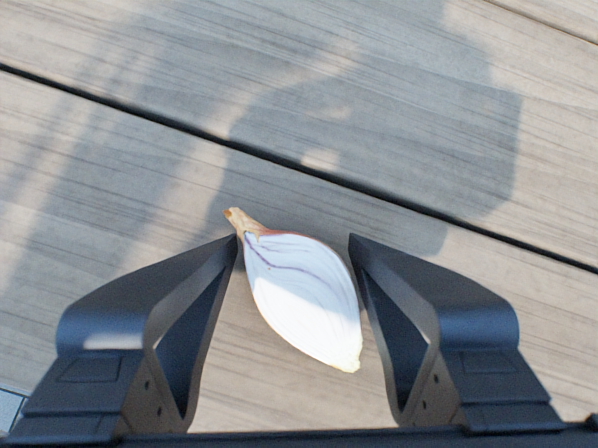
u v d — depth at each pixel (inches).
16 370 5.31
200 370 4.20
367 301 4.87
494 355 2.82
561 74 7.25
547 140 6.97
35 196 5.73
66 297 5.55
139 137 6.07
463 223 6.79
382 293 4.78
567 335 6.39
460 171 6.65
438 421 2.87
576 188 6.88
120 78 6.19
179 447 2.22
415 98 6.78
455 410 2.57
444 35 7.08
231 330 5.75
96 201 5.82
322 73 6.64
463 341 2.84
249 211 6.08
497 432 2.36
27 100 5.95
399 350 4.15
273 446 2.24
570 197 6.83
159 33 6.40
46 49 6.12
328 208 6.25
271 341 5.79
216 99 6.33
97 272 5.66
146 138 6.08
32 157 5.82
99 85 6.13
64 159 5.87
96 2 6.36
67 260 5.63
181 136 6.15
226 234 5.98
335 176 6.48
